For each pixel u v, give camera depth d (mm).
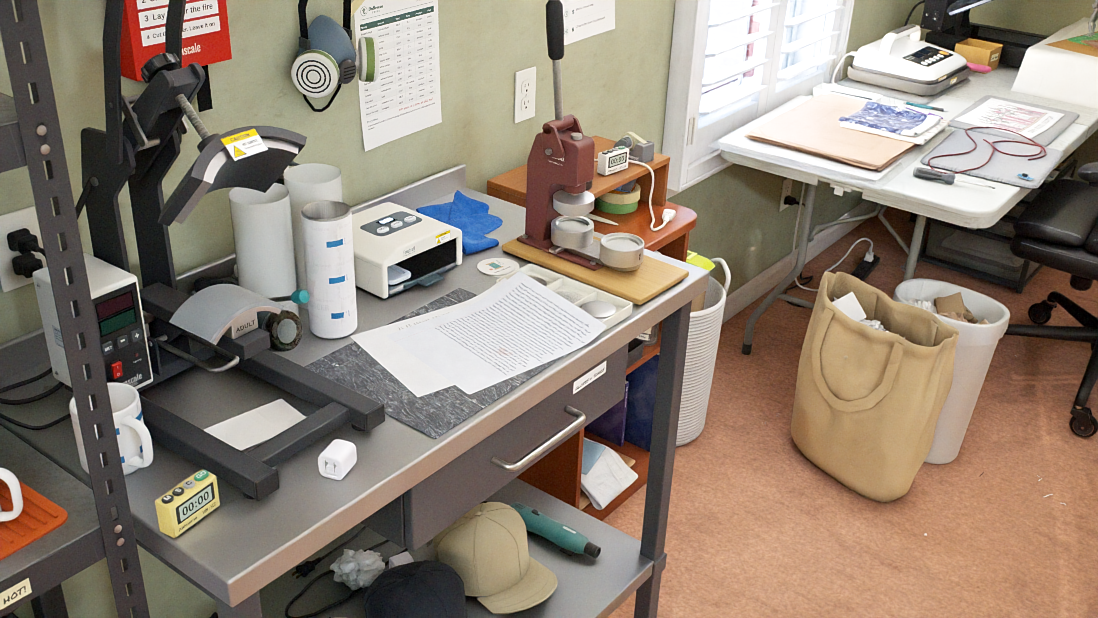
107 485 1373
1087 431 3101
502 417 1575
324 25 1833
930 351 2595
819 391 2849
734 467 2933
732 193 3409
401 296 1847
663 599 2480
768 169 2950
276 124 1876
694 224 2520
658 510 2203
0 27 972
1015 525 2758
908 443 2705
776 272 3871
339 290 1675
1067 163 3897
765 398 3241
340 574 2146
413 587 1971
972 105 3385
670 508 2770
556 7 1815
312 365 1639
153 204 1490
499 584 2126
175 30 1339
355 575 2123
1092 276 3030
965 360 2793
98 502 1226
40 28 1001
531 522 2307
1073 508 2828
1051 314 3781
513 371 1643
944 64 3492
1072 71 3486
